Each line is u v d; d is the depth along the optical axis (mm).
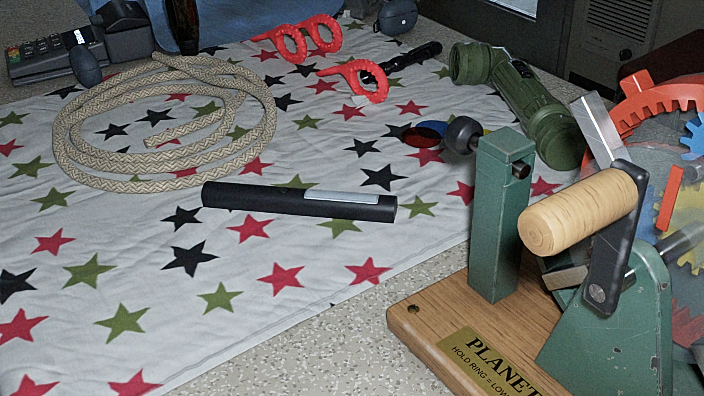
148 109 820
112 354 506
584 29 2587
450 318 491
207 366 493
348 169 695
